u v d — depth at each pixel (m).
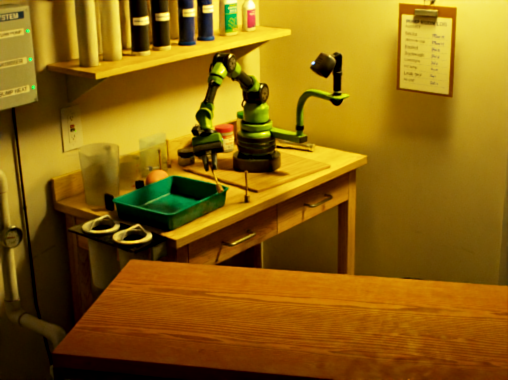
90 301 3.186
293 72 3.694
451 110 3.279
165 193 3.072
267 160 3.255
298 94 3.707
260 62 3.791
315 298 2.122
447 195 3.382
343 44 3.503
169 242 2.729
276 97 3.785
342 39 3.500
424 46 3.234
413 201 3.485
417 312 2.045
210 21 3.289
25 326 2.853
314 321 2.012
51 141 3.011
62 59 2.983
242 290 2.170
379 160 3.537
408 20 3.248
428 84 3.264
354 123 3.567
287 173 3.251
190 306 2.093
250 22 3.476
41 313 3.119
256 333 1.964
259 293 2.152
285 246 3.972
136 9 2.997
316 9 3.541
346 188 3.465
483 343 1.905
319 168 3.303
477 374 1.788
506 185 3.202
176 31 3.374
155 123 3.379
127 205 2.826
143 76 3.285
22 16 2.720
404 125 3.422
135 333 1.973
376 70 3.438
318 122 3.679
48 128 2.991
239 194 3.082
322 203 3.277
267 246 4.041
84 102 3.091
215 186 2.893
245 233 3.019
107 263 2.806
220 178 3.211
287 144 3.578
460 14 3.160
